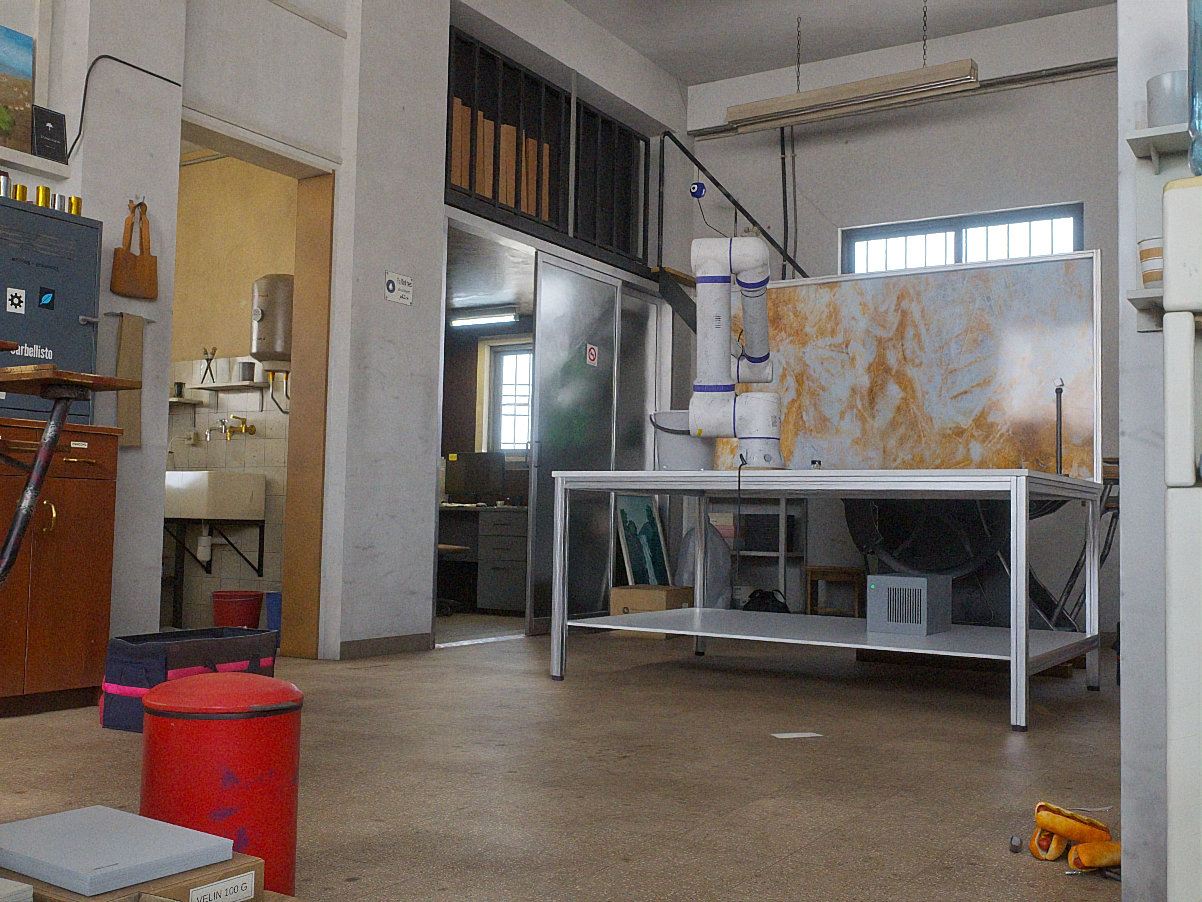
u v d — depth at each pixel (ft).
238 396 21.279
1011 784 10.103
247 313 21.329
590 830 8.302
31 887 4.511
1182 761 4.796
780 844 8.046
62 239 13.055
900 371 18.064
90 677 12.917
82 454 12.871
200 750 5.966
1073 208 23.404
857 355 18.449
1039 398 16.942
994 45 23.823
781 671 17.549
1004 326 17.268
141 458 14.845
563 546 16.105
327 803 8.913
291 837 6.281
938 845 8.108
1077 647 15.012
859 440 18.346
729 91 26.895
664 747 11.423
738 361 16.002
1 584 7.022
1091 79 23.186
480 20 21.177
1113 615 22.378
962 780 10.220
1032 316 17.064
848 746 11.684
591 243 23.962
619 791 9.520
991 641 14.692
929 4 22.915
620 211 27.094
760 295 15.017
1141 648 6.518
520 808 8.889
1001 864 7.681
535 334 22.231
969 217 24.463
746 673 17.224
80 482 12.846
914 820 8.786
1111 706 14.751
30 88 14.025
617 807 8.986
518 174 21.783
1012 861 7.756
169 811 5.972
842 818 8.799
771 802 9.257
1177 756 4.806
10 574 12.157
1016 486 12.935
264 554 20.685
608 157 26.679
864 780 10.134
